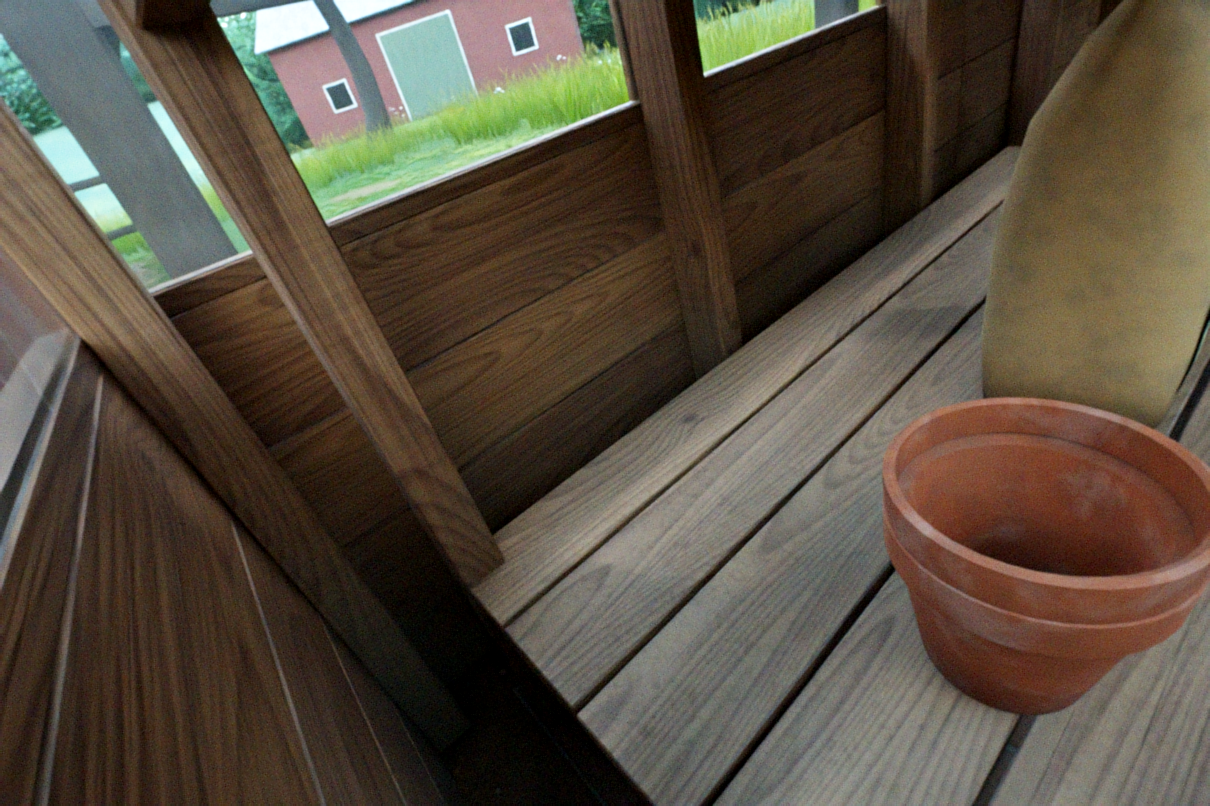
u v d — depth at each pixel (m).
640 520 0.547
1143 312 0.407
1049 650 0.260
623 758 0.370
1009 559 0.370
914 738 0.336
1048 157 0.397
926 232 0.918
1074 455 0.321
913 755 0.329
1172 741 0.304
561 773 0.623
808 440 0.578
